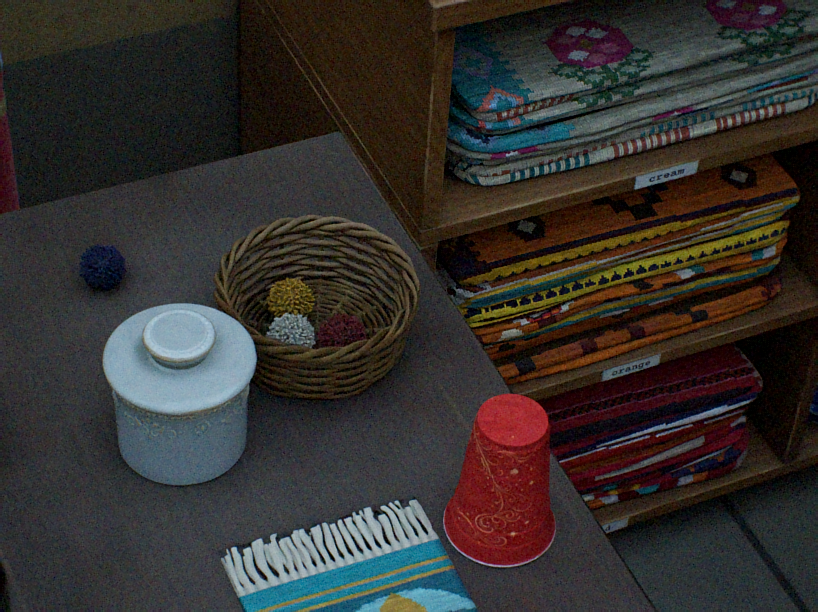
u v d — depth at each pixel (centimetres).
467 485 143.2
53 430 152.4
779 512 254.8
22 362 157.2
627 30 199.1
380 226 170.4
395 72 189.5
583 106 195.0
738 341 250.6
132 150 237.2
